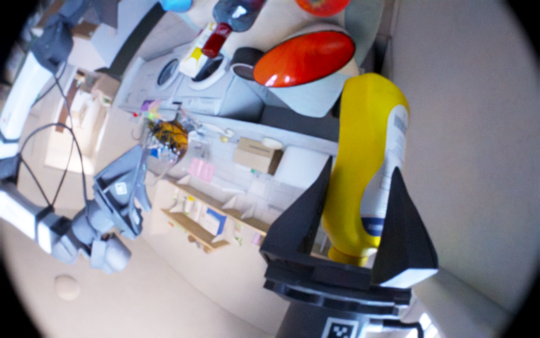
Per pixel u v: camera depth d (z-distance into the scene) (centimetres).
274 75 25.2
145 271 140.3
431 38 23.7
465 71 13.1
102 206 15.4
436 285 8.3
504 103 5.9
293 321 7.4
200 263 160.4
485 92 9.2
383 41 82.4
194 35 133.4
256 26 22.8
